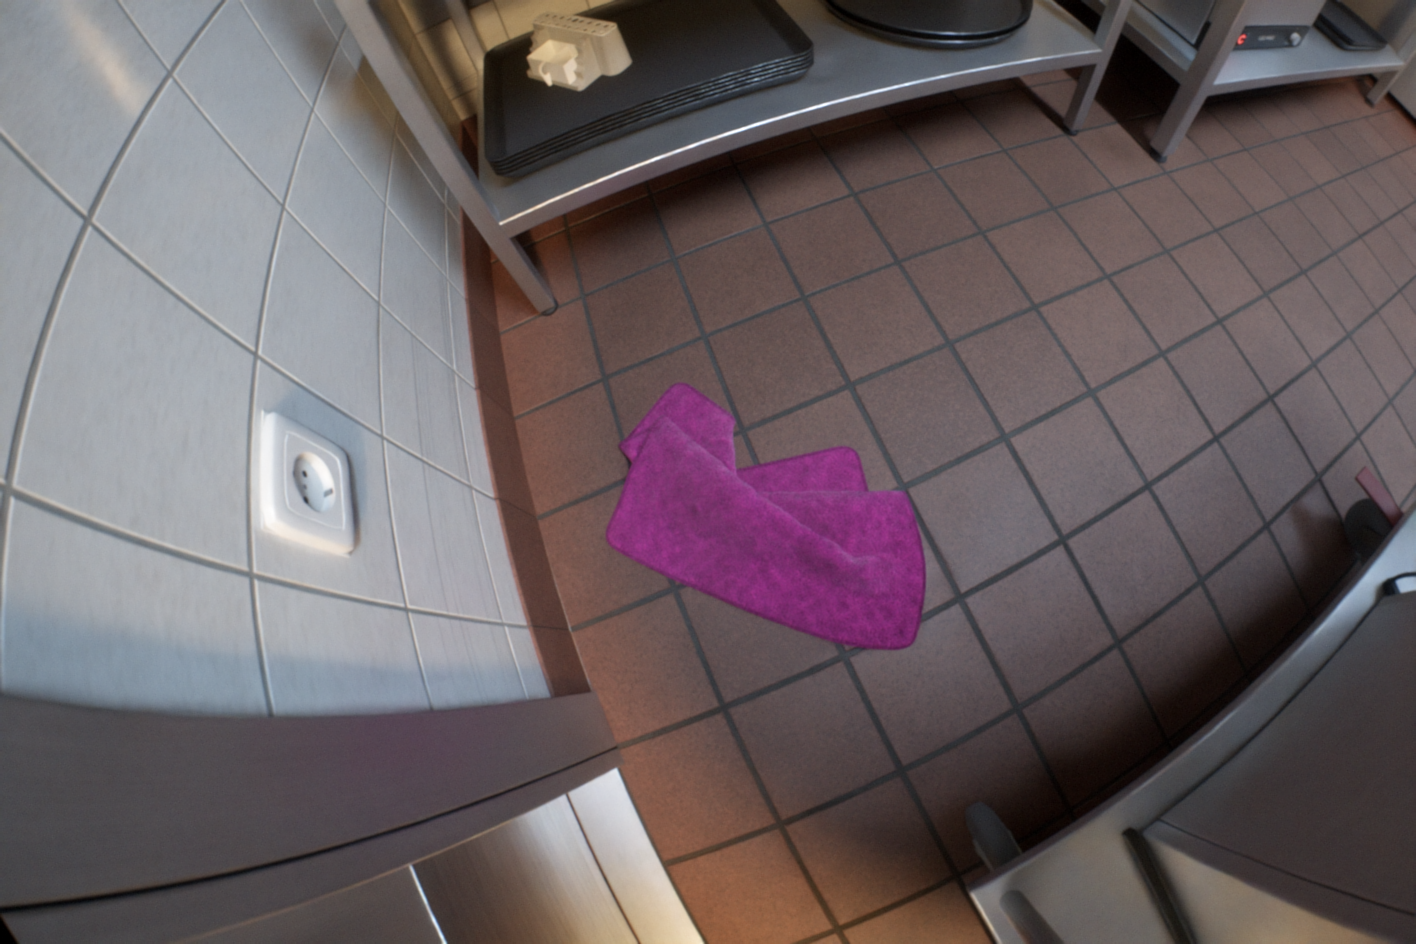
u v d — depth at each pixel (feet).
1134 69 3.638
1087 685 1.941
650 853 1.622
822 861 1.654
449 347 1.921
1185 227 2.940
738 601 2.058
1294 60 2.888
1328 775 0.944
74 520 0.302
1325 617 1.566
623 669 1.937
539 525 2.157
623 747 1.810
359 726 0.716
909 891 1.603
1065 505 2.252
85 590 0.288
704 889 1.582
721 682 1.938
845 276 2.698
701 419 2.361
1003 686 1.952
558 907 1.207
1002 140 3.156
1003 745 1.850
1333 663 1.433
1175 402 2.462
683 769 1.787
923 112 3.238
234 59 0.791
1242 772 1.243
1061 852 1.282
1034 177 3.033
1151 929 1.137
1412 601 1.346
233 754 0.416
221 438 0.667
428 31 2.221
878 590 2.077
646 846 1.633
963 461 2.331
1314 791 0.929
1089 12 3.982
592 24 2.104
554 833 1.457
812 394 2.438
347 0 1.000
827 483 2.263
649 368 2.473
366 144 1.550
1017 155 3.106
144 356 0.503
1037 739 1.856
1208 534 2.194
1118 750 1.823
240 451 0.712
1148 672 1.953
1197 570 2.130
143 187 0.515
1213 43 2.350
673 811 1.713
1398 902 0.447
